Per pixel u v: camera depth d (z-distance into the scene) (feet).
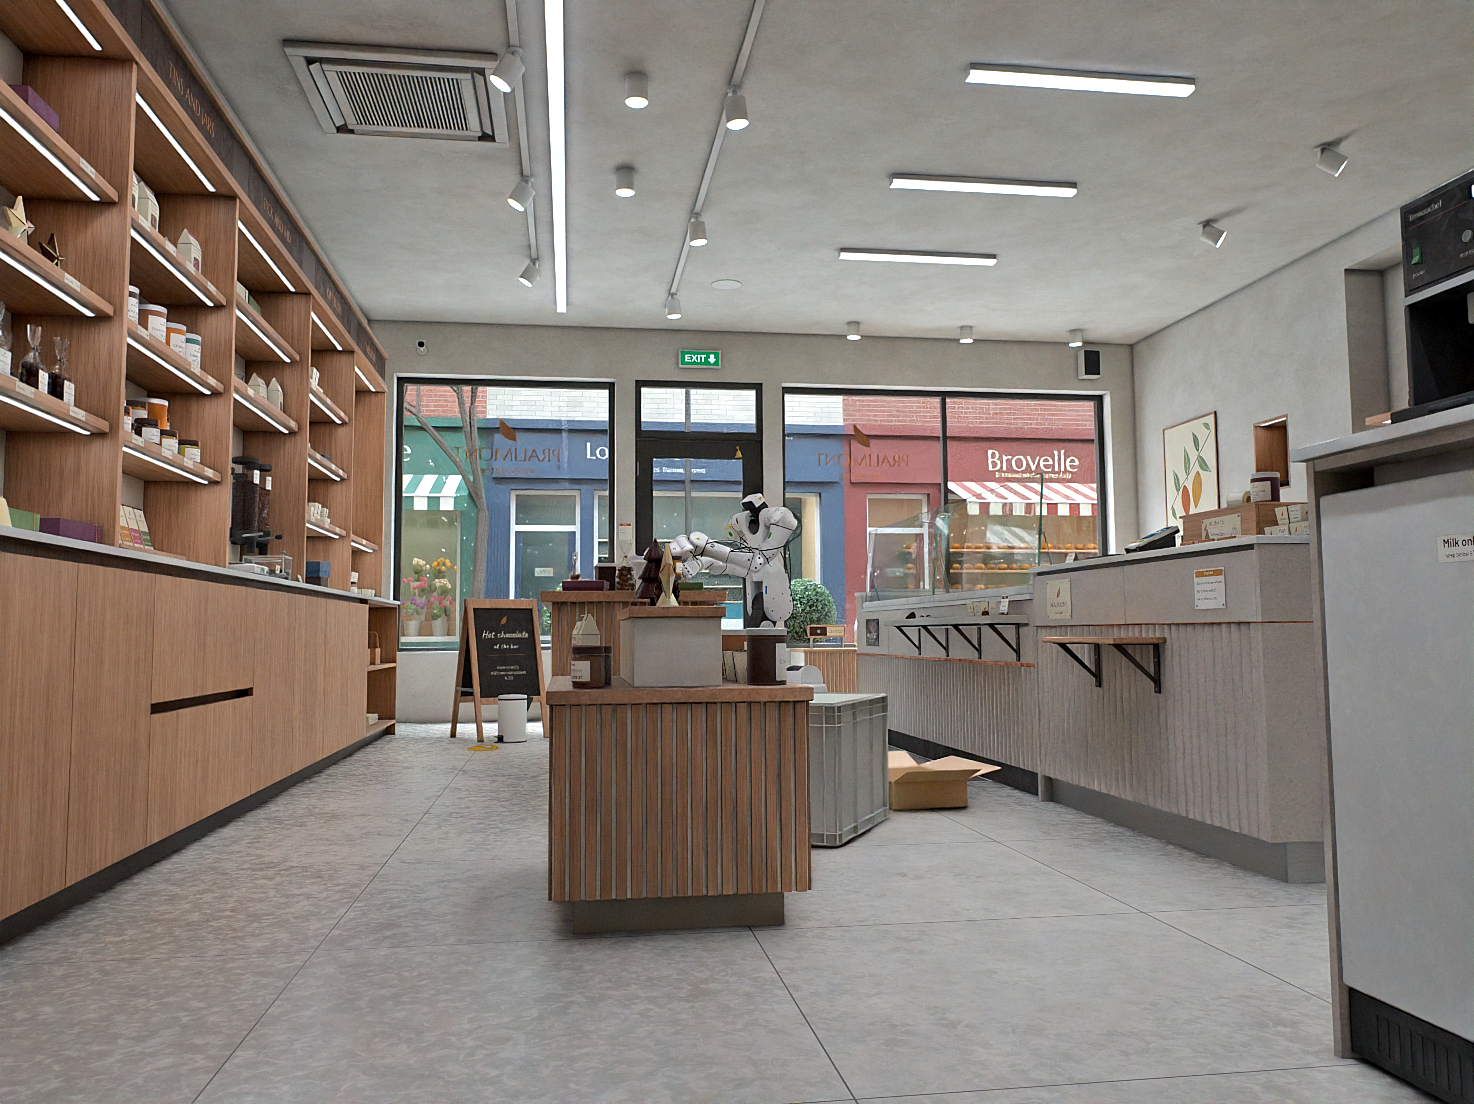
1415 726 5.081
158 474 12.671
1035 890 9.210
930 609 18.252
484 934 7.979
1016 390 30.498
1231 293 26.285
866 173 19.261
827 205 20.692
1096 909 8.568
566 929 8.098
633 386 28.795
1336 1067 5.449
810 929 8.050
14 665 7.539
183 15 14.213
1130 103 16.770
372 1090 5.256
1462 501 4.820
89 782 8.727
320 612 16.779
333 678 17.727
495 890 9.349
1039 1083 5.282
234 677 12.489
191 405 13.345
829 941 7.734
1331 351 22.817
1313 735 9.503
